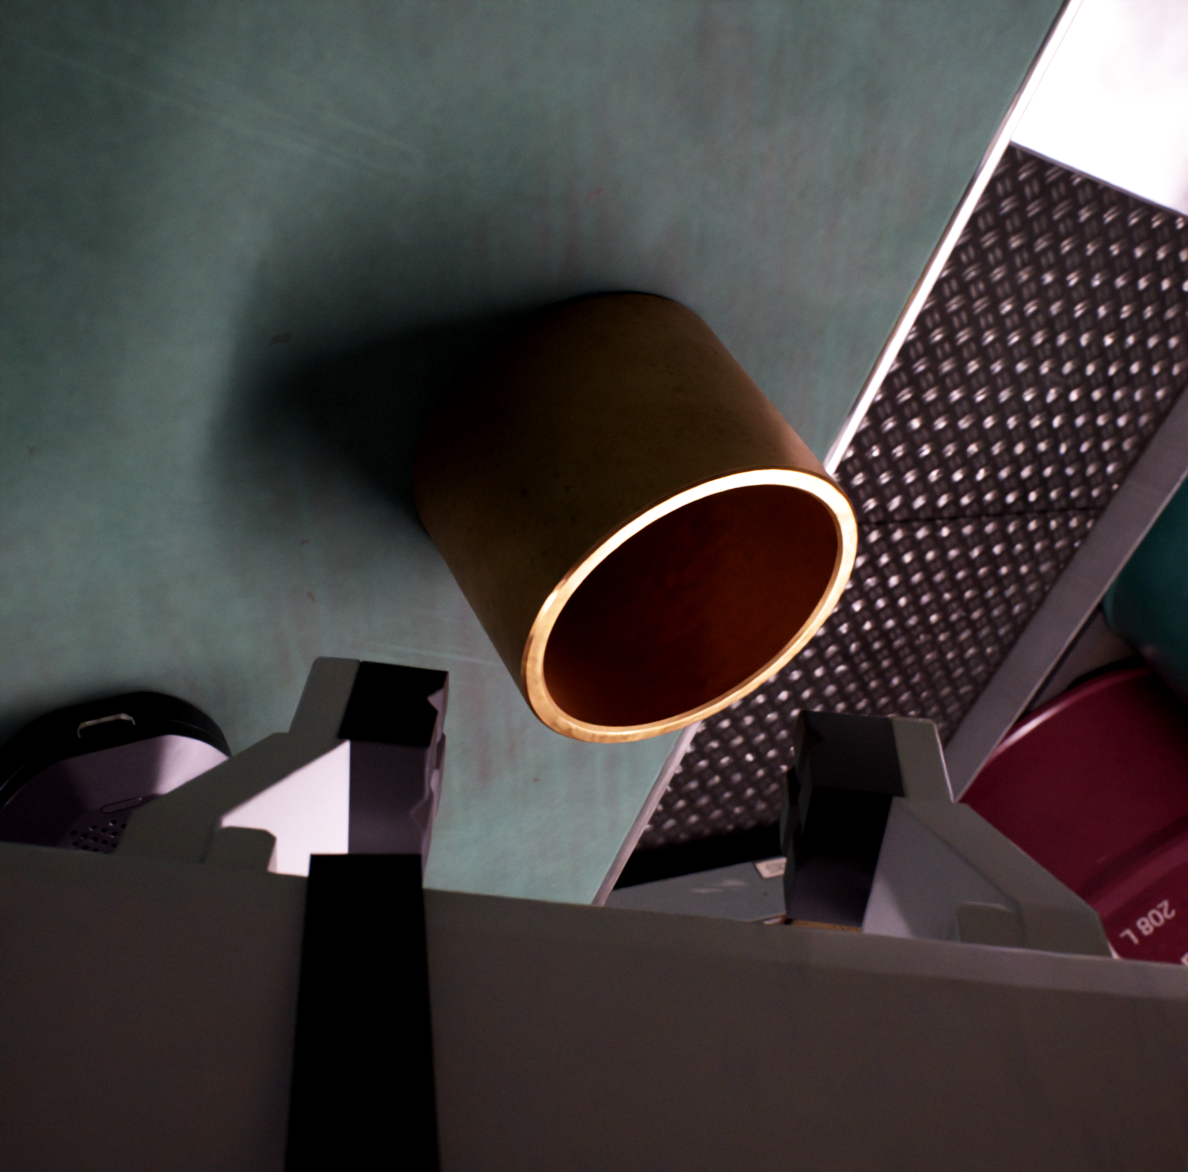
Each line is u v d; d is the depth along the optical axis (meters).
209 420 0.208
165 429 0.206
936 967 0.131
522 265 0.214
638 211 0.216
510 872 0.323
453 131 0.194
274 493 0.222
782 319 0.244
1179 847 2.346
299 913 0.129
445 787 0.292
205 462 0.213
